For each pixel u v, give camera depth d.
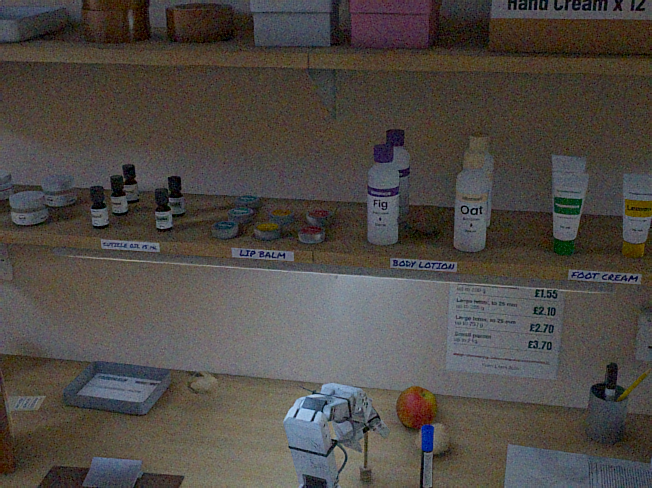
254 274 1.600
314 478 1.142
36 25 1.346
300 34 1.228
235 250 1.317
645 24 1.105
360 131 1.455
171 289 1.648
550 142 1.398
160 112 1.516
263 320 1.633
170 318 1.674
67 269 1.679
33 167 1.609
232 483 1.372
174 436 1.496
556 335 1.521
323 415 1.073
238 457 1.436
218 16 1.277
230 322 1.649
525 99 1.380
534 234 1.343
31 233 1.381
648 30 1.107
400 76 1.407
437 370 1.598
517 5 1.133
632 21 1.108
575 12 1.120
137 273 1.650
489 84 1.383
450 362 1.583
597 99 1.358
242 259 1.343
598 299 1.482
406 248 1.296
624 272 1.206
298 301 1.602
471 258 1.255
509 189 1.441
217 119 1.499
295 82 1.446
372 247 1.301
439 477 1.379
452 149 1.435
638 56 1.111
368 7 1.191
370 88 1.424
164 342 1.698
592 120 1.372
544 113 1.382
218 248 1.322
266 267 1.340
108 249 1.363
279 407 1.577
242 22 1.426
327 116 1.457
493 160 1.338
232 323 1.649
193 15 1.264
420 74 1.399
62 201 1.486
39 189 1.594
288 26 1.226
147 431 1.512
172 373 1.698
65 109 1.551
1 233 1.392
